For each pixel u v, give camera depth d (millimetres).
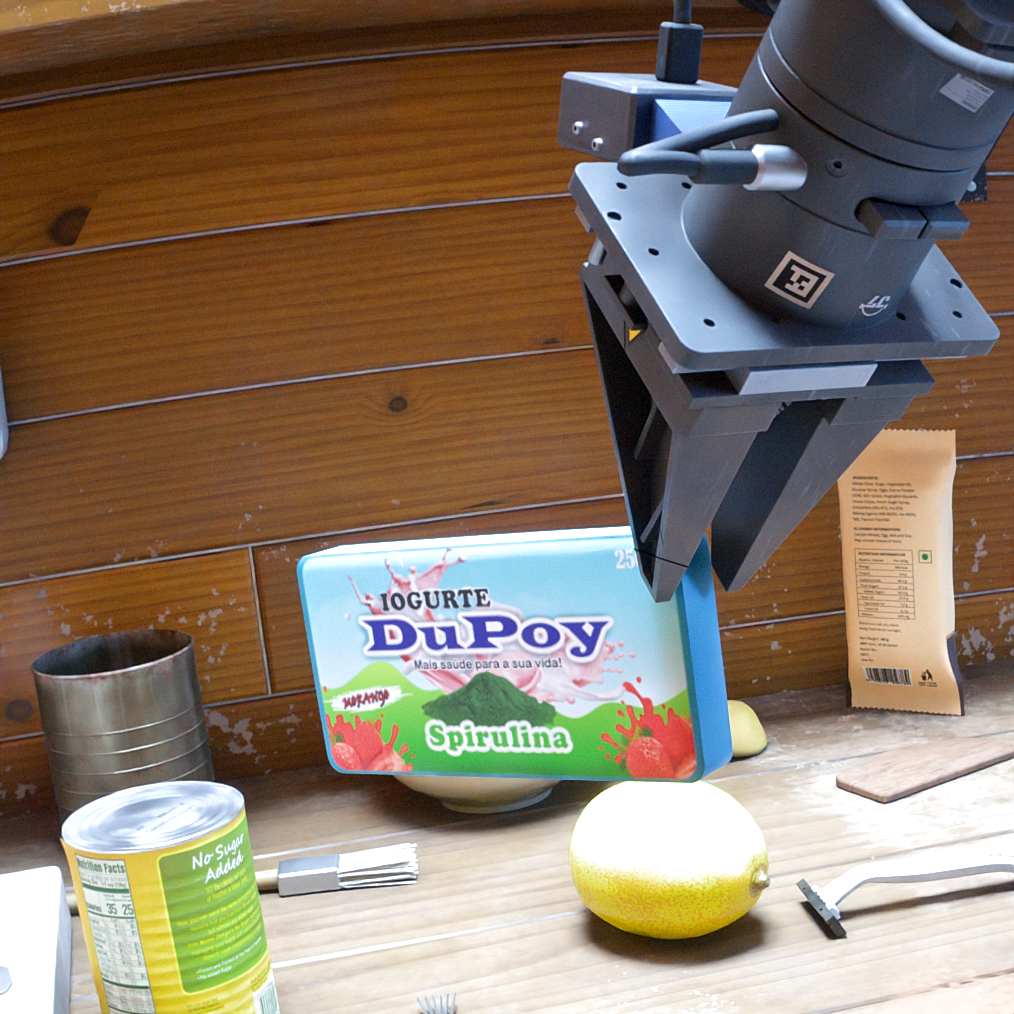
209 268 928
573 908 815
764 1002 712
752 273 411
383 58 918
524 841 899
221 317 939
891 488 996
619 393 478
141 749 877
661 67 469
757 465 487
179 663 887
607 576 514
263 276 939
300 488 986
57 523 948
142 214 906
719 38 970
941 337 438
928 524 993
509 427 1012
